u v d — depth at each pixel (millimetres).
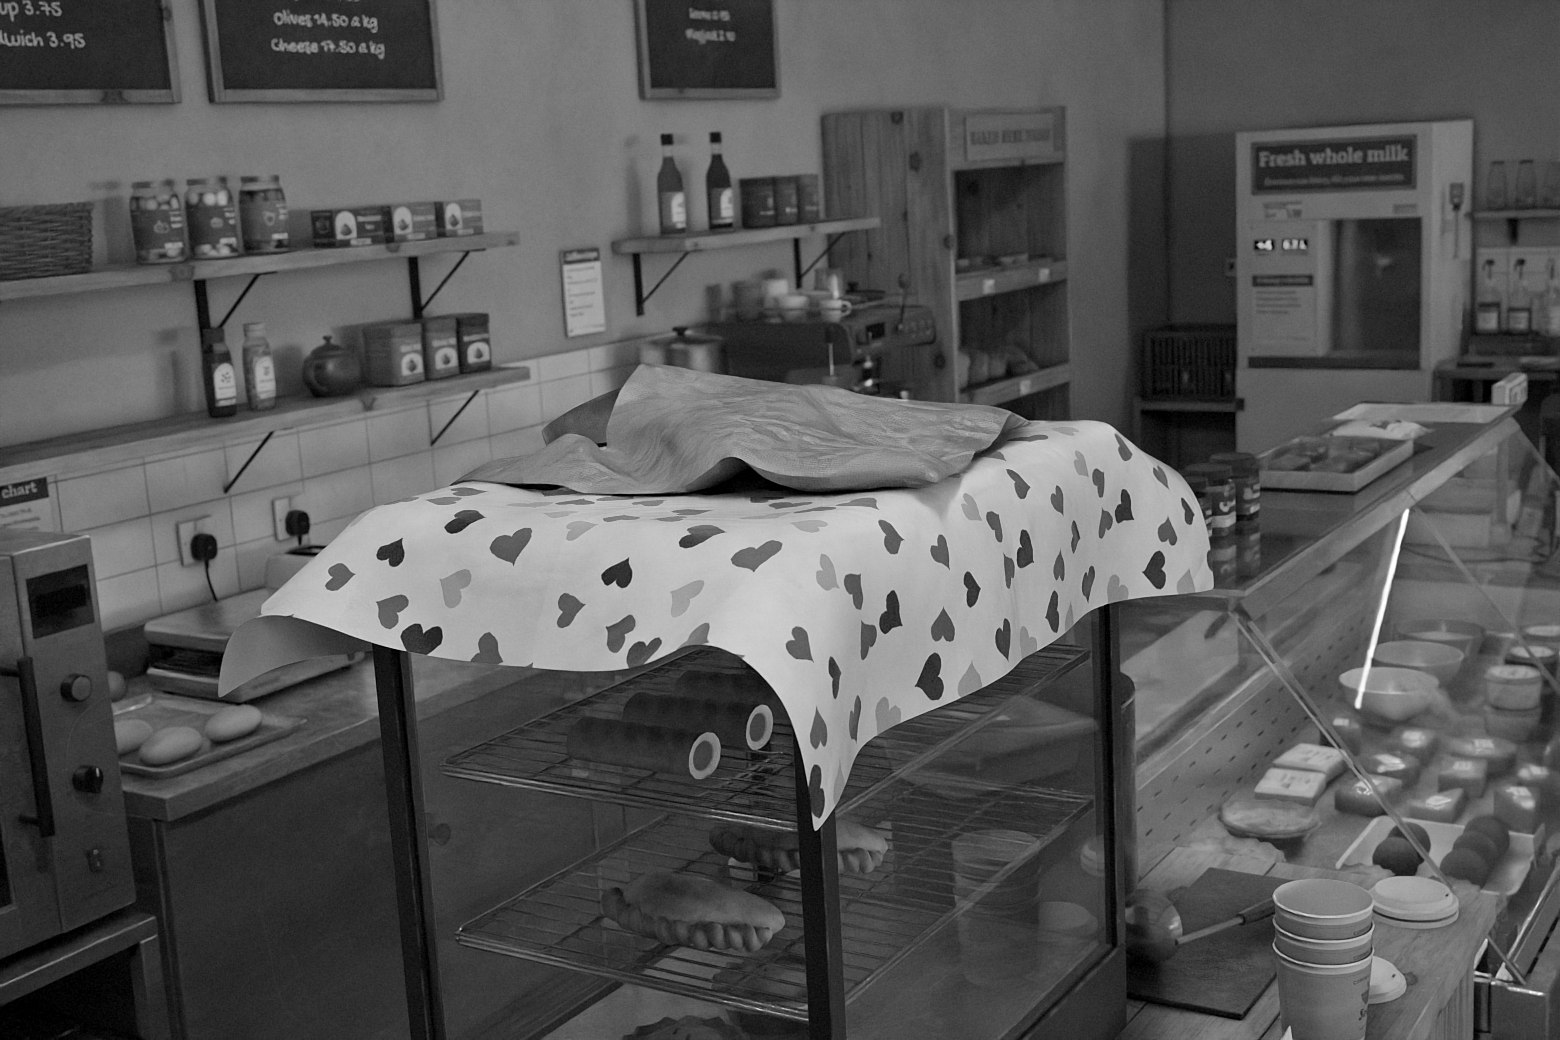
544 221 4633
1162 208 8114
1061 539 1679
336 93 3998
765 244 5480
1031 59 6927
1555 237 7362
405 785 1629
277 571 3743
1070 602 1707
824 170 5726
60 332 3480
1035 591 1629
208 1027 3034
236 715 3185
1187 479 2638
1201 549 1904
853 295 5401
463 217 4144
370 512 1588
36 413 3446
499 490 1640
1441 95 7484
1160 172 8071
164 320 3678
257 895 3107
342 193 4058
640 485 1626
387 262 4184
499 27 4454
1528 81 7307
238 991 3084
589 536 1458
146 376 3649
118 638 3601
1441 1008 2057
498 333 4511
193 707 3381
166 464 3689
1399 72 7551
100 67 3508
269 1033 3146
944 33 6342
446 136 4322
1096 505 1761
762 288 5169
